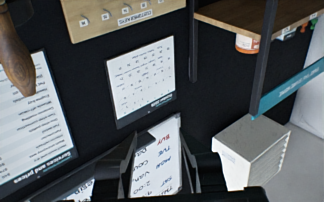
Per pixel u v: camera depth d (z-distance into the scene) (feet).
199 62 4.396
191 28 3.893
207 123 5.302
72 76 3.114
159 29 3.610
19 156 3.101
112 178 0.722
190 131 5.053
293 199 6.047
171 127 4.583
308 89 7.145
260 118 5.654
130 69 3.558
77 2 2.757
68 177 3.598
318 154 6.993
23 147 3.085
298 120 7.739
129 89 3.688
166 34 3.721
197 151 0.802
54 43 2.837
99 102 3.496
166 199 0.668
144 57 3.620
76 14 2.799
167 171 5.056
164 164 4.903
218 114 5.416
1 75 2.636
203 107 4.993
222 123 5.660
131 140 0.888
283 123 7.762
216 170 0.726
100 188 0.700
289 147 7.206
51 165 3.418
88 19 2.765
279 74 6.336
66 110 3.248
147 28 3.483
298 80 4.087
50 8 2.677
